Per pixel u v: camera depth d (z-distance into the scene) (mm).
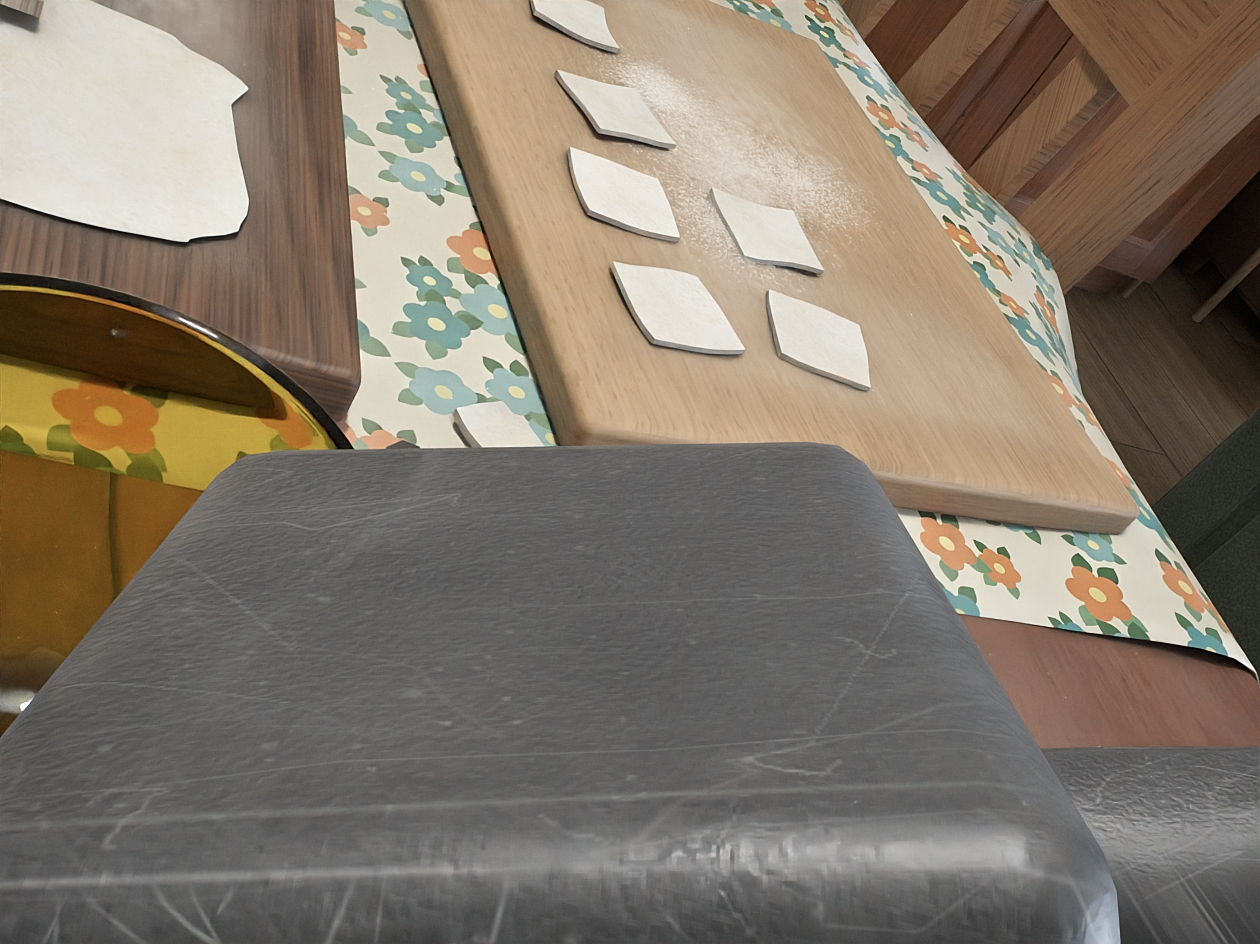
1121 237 656
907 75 808
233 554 51
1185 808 73
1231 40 606
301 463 61
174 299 296
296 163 355
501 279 397
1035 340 550
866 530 53
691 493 57
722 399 377
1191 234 2716
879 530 53
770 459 61
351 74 438
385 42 465
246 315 304
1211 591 1837
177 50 362
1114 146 642
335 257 336
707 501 56
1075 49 2330
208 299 301
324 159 364
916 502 410
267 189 341
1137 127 634
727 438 366
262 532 53
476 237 406
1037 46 2309
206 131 342
